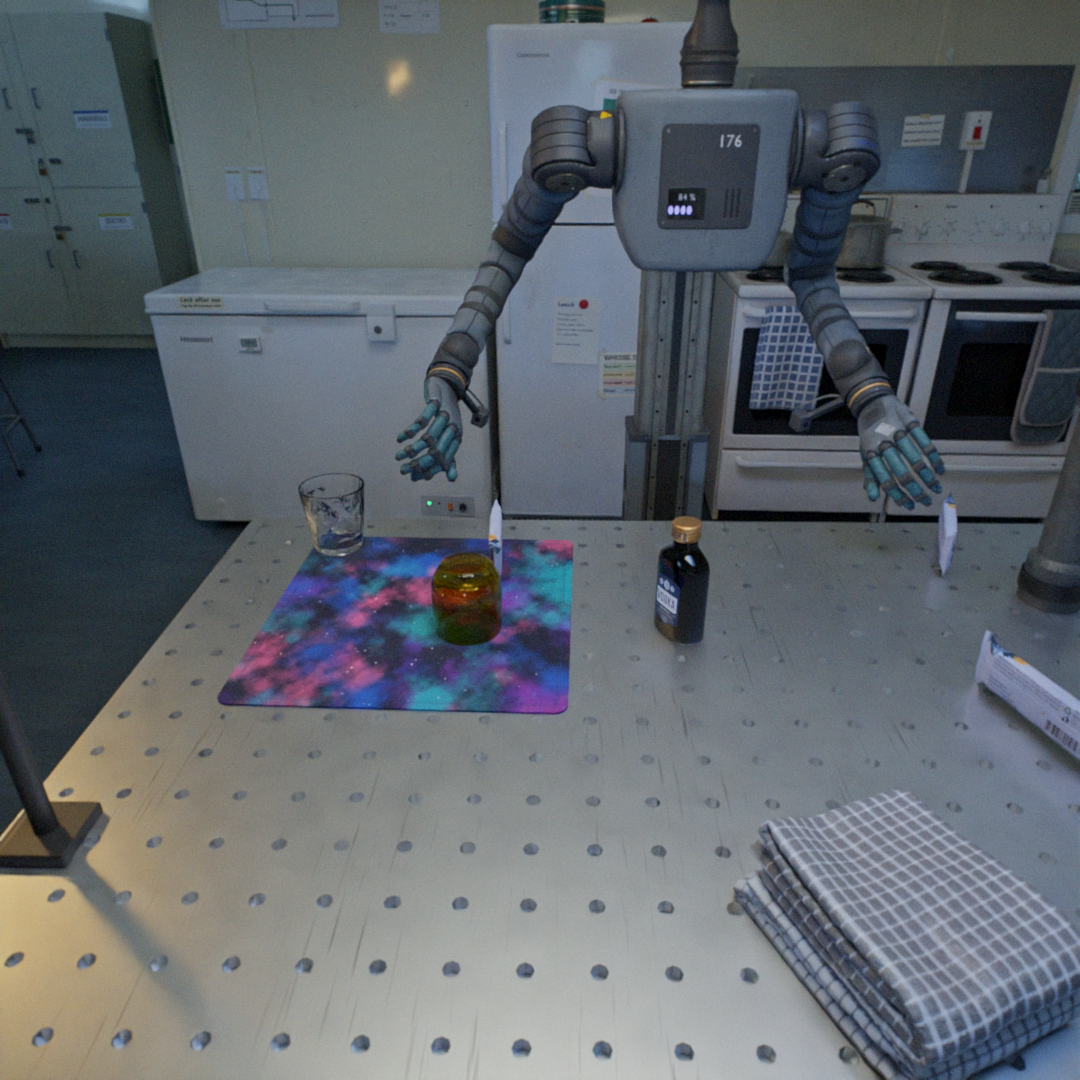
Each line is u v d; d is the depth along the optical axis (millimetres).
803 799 698
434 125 2958
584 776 723
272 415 2760
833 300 1244
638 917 595
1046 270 2748
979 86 2801
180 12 2840
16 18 4534
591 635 922
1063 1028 521
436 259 3174
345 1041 515
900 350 2638
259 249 3194
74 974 557
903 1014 473
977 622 942
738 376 2707
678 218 1073
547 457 2800
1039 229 2900
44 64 4631
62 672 2220
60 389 4593
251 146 3025
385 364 2656
